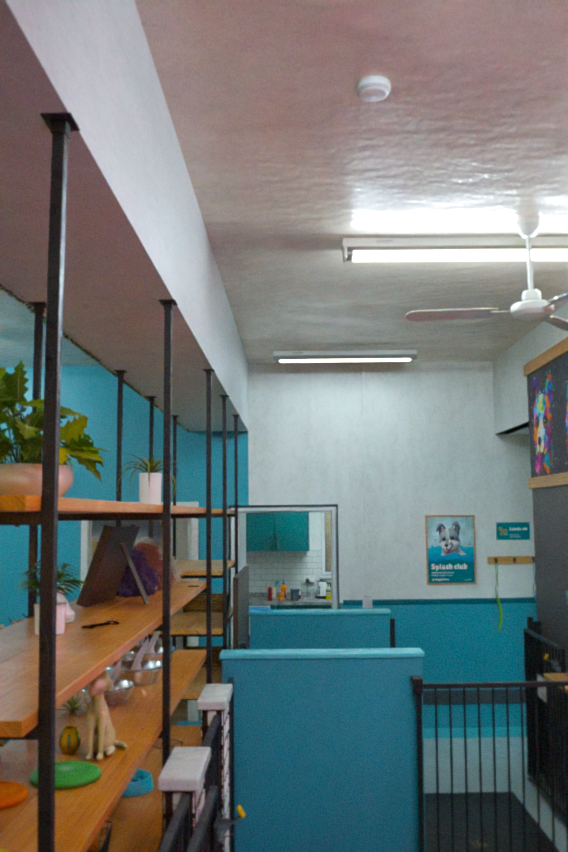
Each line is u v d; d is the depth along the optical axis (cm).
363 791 396.5
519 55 240.2
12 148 164.2
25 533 723.6
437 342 652.9
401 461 726.9
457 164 317.7
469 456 726.7
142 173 224.6
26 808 188.3
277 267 450.7
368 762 398.0
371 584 715.1
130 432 732.7
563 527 542.9
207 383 419.5
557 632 555.9
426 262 443.5
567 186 339.2
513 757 638.8
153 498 381.9
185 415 613.2
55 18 140.9
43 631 141.3
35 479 209.2
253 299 517.5
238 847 394.1
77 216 203.0
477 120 281.4
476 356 712.7
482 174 327.2
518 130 288.8
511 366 670.8
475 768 613.1
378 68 247.7
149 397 512.8
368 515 721.9
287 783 397.3
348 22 223.7
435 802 540.1
